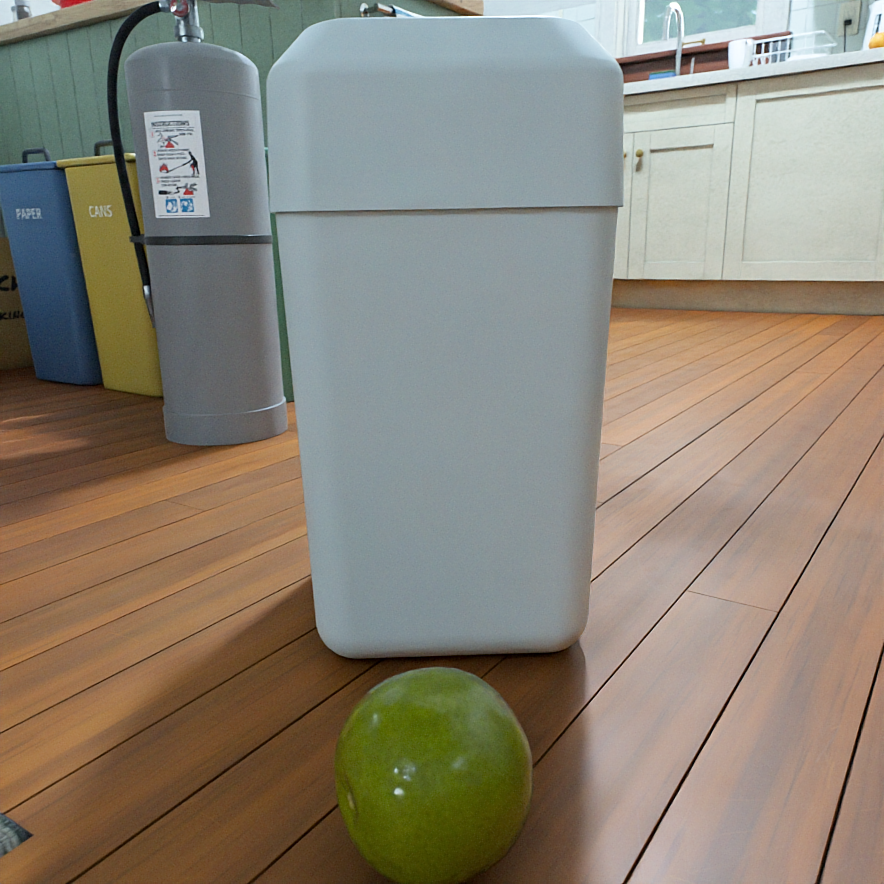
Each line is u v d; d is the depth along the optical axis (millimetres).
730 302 3322
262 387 1344
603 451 1250
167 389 1340
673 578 789
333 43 511
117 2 1991
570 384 566
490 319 550
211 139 1217
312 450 581
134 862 446
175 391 1324
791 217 3072
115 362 1785
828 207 2996
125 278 1688
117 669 643
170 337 1300
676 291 3436
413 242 534
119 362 1776
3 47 2341
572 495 591
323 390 562
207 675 631
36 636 700
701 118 3169
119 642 686
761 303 3256
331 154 516
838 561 825
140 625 715
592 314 555
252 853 450
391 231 531
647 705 580
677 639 672
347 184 520
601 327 564
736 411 1518
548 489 588
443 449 576
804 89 2954
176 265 1260
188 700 597
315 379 561
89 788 506
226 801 491
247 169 1261
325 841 457
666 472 1136
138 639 690
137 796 498
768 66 2976
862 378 1806
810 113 2966
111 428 1462
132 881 434
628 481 1097
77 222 1736
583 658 644
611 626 695
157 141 1217
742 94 3070
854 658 641
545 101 513
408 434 572
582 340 558
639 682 609
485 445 577
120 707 591
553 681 612
